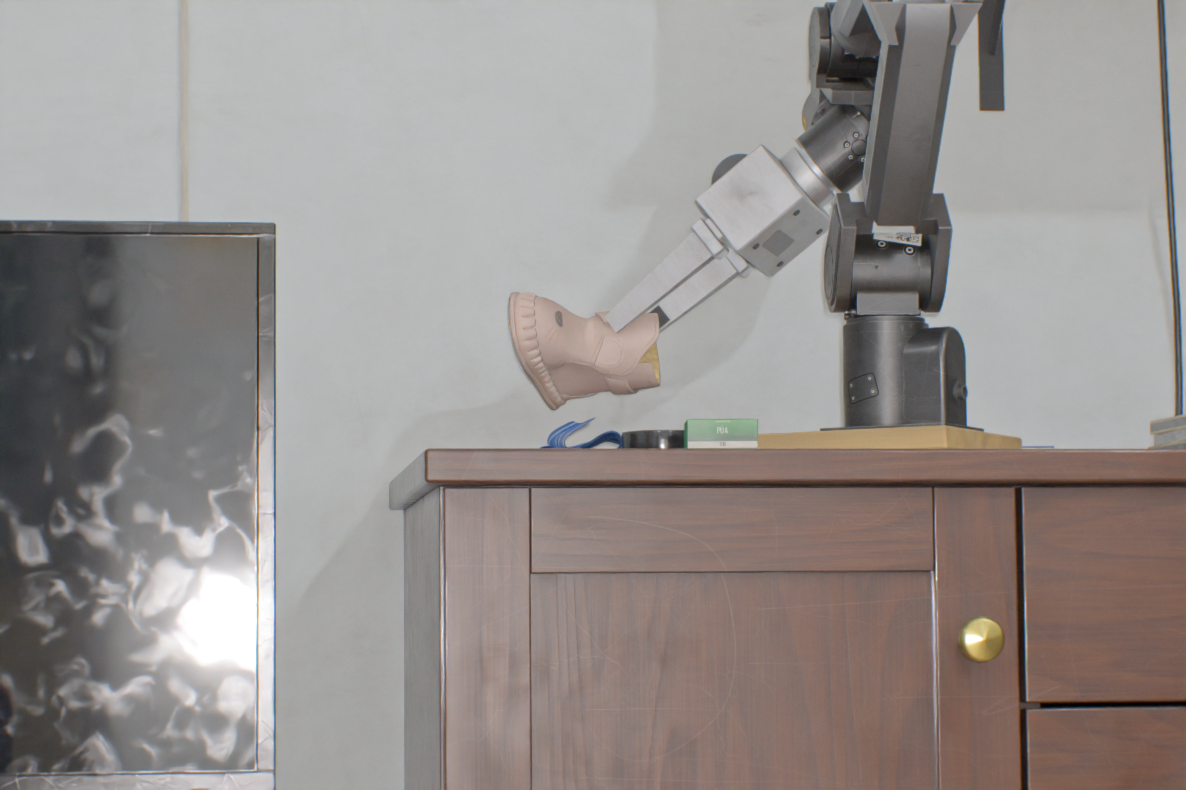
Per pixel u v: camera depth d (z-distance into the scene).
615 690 1.968
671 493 1.979
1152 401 2.453
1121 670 2.010
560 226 2.399
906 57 1.972
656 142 2.415
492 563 1.959
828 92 2.244
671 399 2.399
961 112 2.453
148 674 2.080
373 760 2.341
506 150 2.398
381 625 2.351
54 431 2.086
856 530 1.994
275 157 2.372
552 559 1.964
